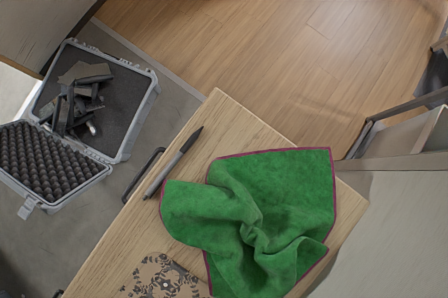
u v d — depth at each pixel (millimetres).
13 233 1293
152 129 1356
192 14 1415
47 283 1269
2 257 1276
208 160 448
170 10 1417
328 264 429
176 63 1388
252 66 1390
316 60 1400
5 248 1282
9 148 954
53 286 1269
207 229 419
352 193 444
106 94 1215
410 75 1396
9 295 1245
